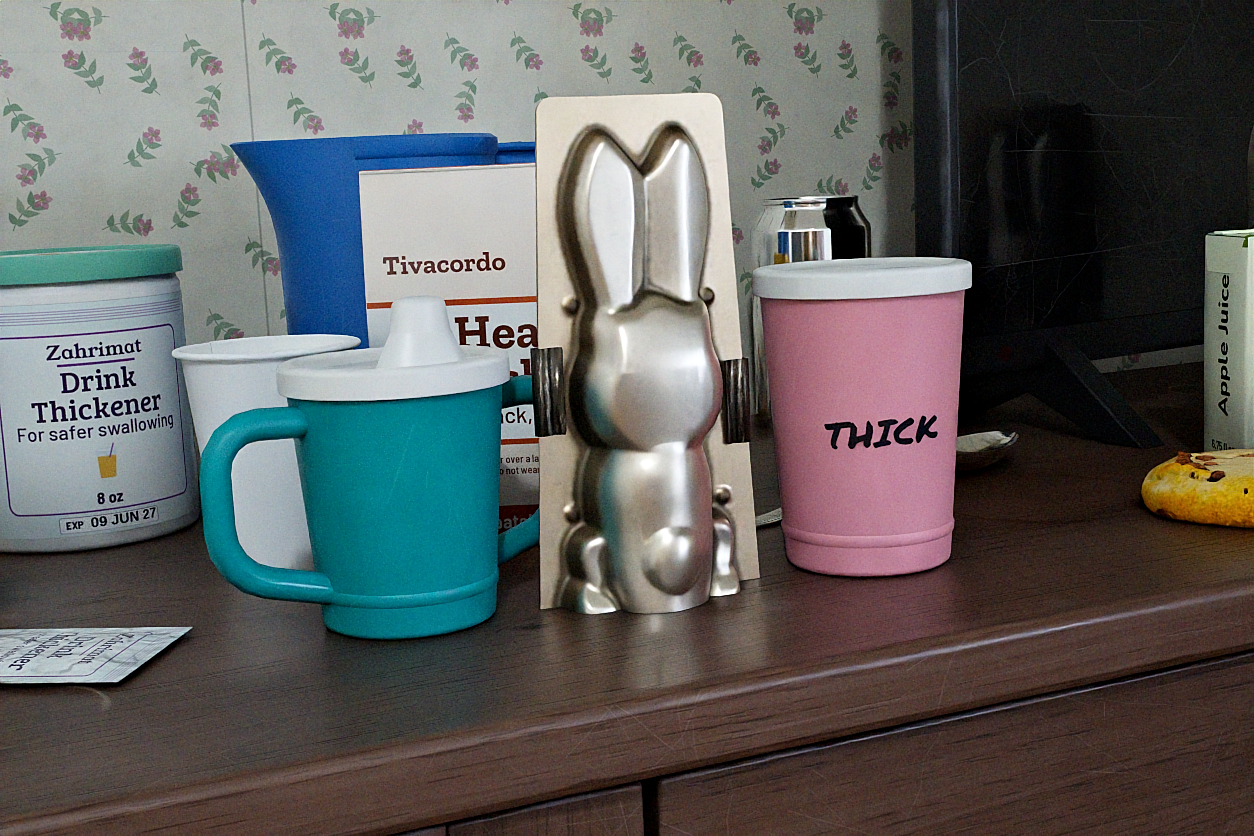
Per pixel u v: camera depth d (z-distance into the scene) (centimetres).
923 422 57.7
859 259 63.1
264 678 50.1
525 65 92.8
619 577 55.5
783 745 48.9
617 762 46.5
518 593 58.8
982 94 81.3
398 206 65.0
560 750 45.7
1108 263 87.5
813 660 49.4
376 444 51.8
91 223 84.0
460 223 64.9
